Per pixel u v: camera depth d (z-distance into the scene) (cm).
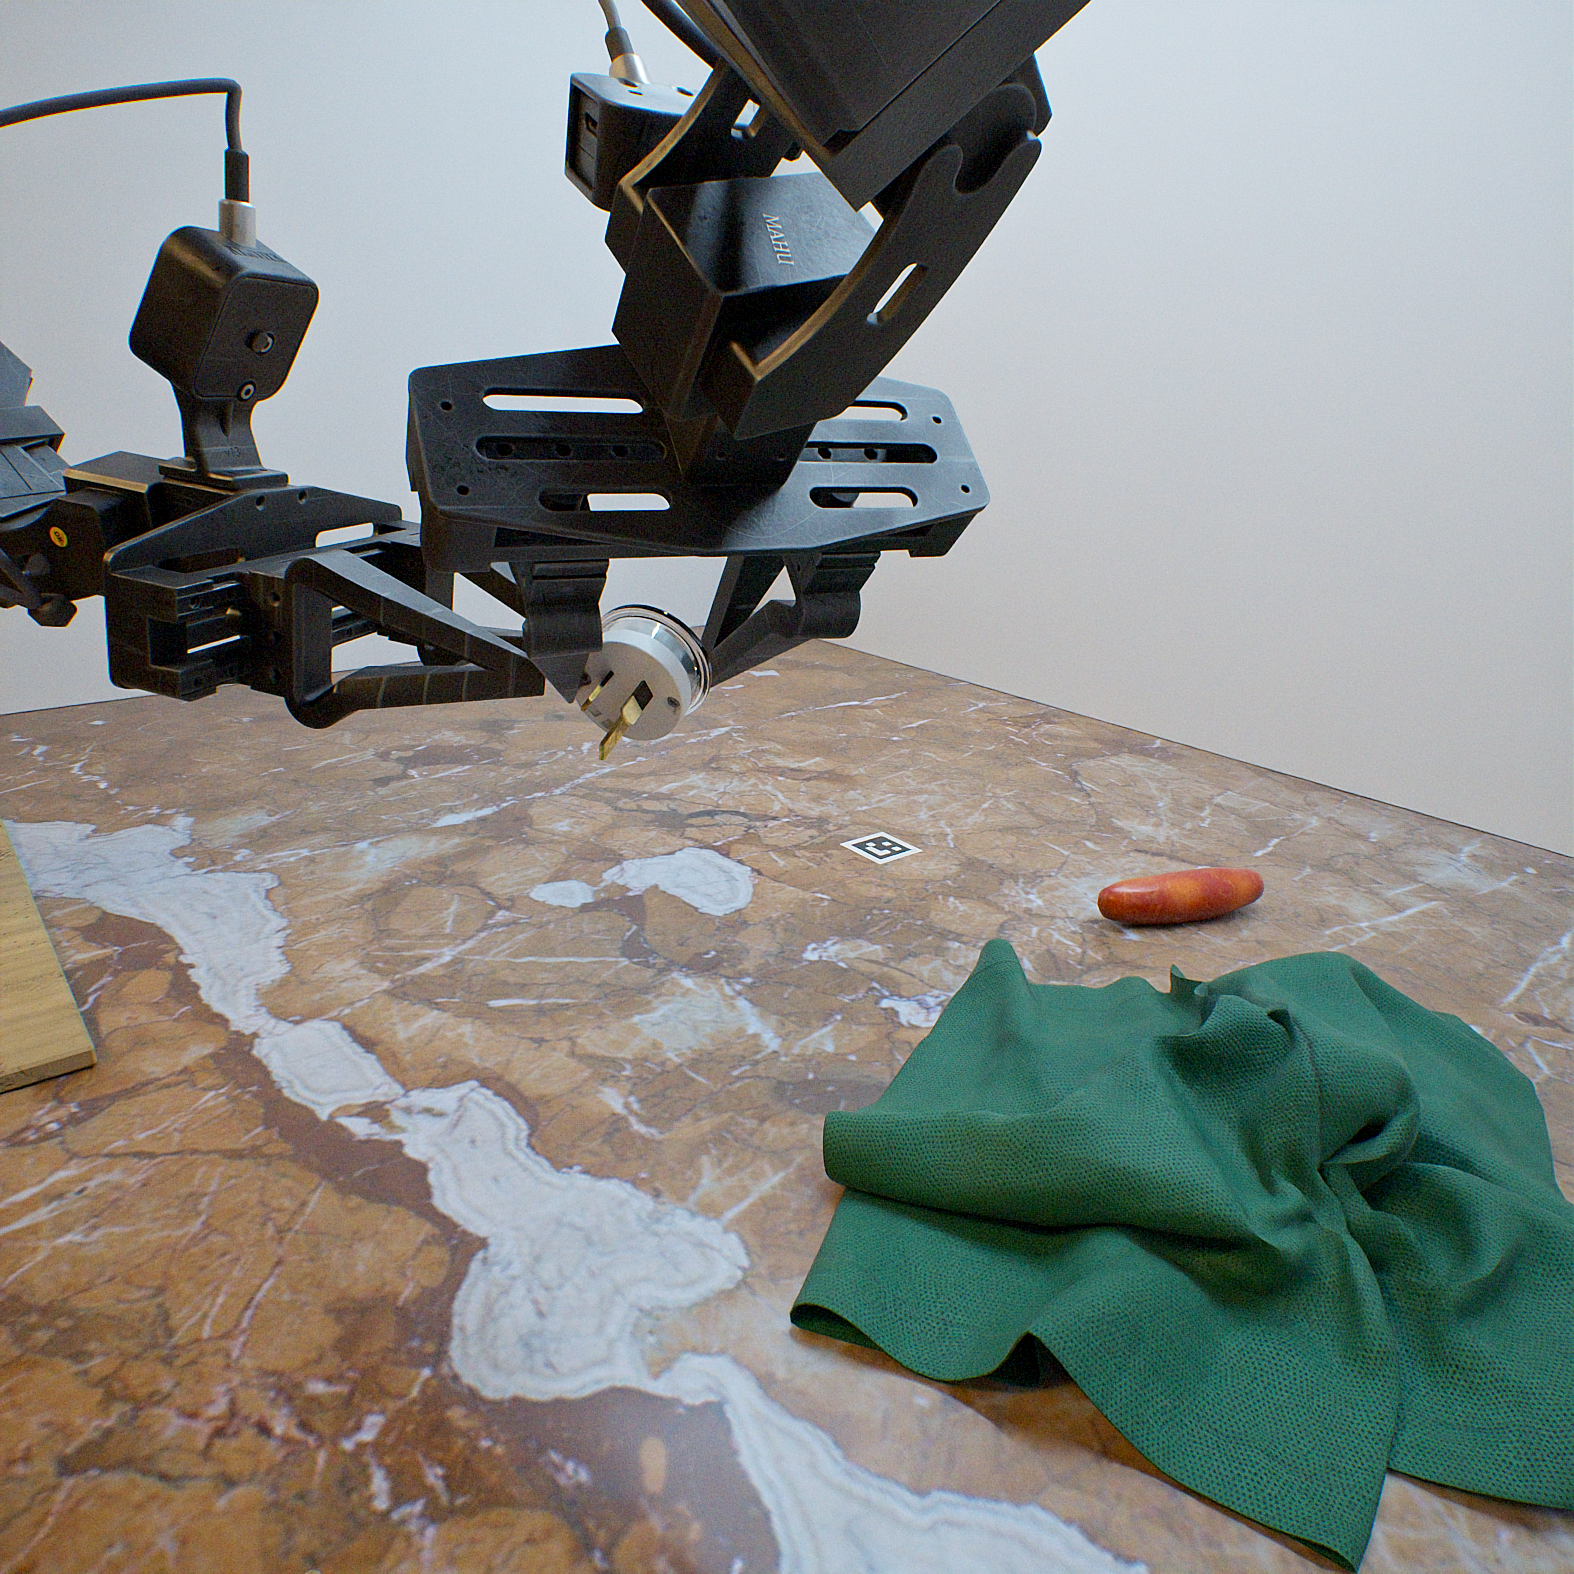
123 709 96.4
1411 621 83.4
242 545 35.6
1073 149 97.5
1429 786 84.6
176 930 59.0
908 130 14.9
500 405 115.2
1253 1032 42.1
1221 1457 31.5
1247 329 88.8
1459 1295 35.0
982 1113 40.9
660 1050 50.5
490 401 114.3
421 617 32.9
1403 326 79.9
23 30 81.6
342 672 111.5
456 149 104.9
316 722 33.9
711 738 95.9
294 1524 28.7
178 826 72.4
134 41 86.3
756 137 22.2
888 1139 41.0
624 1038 51.3
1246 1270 36.9
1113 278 96.9
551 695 106.7
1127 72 92.2
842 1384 33.7
